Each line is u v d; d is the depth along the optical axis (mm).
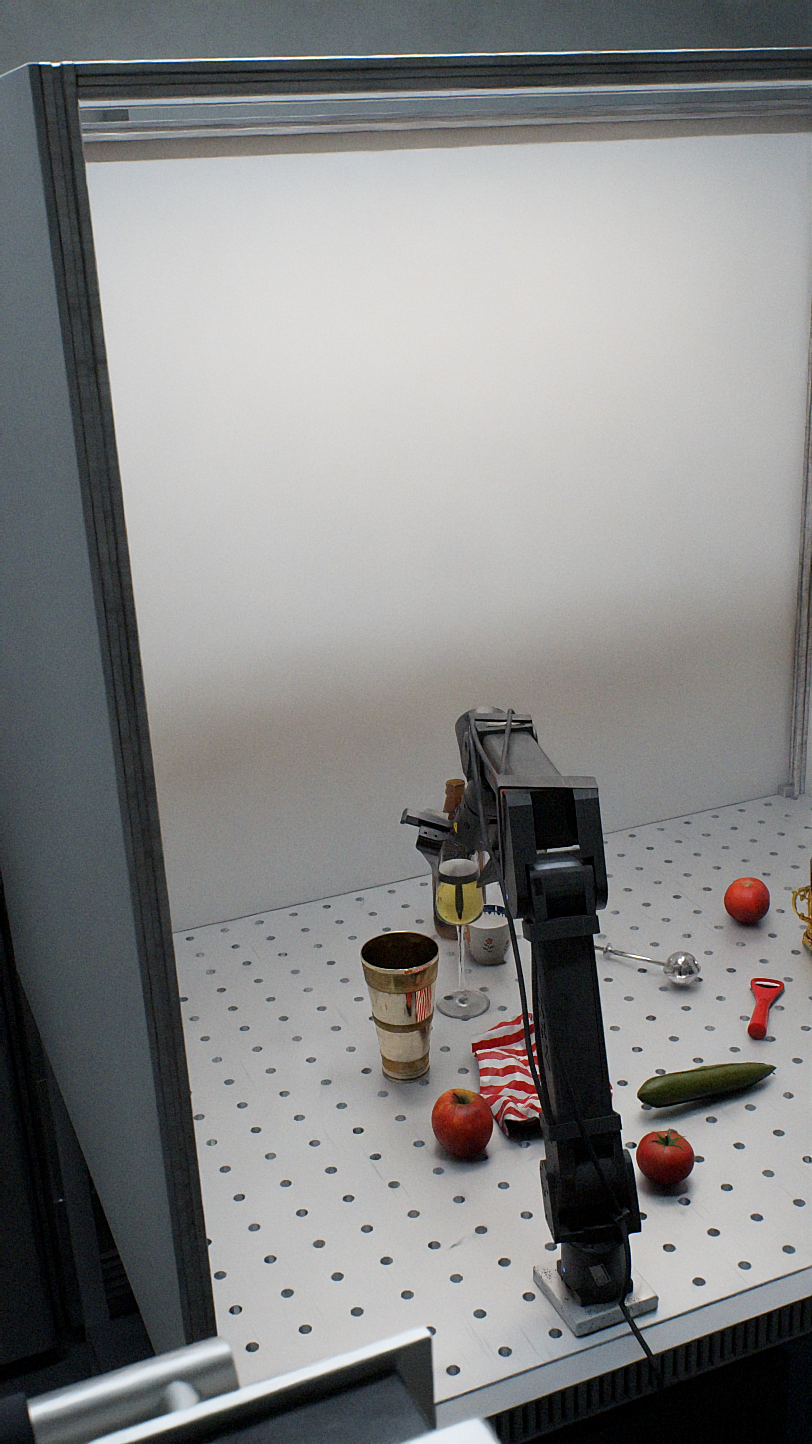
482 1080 1685
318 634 2022
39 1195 2393
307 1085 1715
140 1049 1091
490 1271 1414
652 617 2227
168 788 2005
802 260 2138
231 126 1759
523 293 1986
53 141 846
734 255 2093
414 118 1841
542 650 2169
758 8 2893
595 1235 1334
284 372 1891
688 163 2021
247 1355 1327
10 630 1380
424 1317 1361
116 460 916
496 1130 1619
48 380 949
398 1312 1369
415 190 1885
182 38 2496
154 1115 1085
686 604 2244
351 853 2149
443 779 2171
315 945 2028
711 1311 1356
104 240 1757
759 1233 1447
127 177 1746
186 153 1763
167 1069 1064
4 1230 2278
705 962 1936
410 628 2074
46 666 1196
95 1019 1306
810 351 2186
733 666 2315
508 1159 1571
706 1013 1821
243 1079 1733
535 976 1329
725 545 2239
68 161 857
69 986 1449
